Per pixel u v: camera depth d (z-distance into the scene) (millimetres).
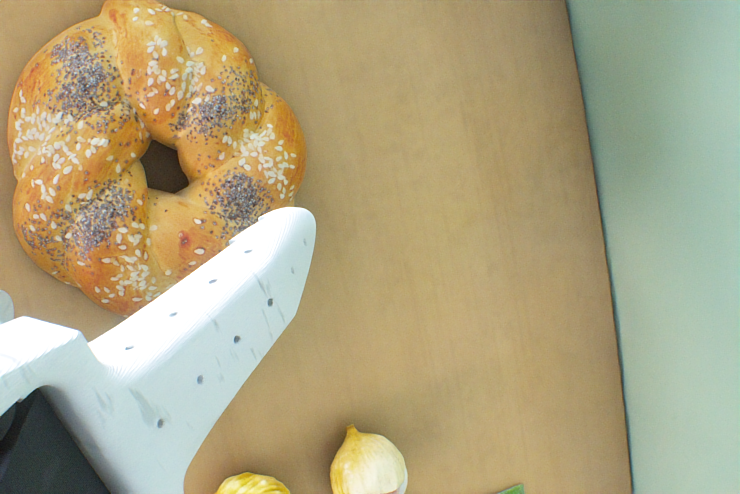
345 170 260
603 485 325
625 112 274
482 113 276
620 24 262
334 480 260
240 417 260
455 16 266
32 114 204
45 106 203
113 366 109
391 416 281
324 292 264
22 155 208
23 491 91
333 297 265
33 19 216
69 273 215
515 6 274
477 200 280
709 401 274
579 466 318
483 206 281
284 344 262
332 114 255
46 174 200
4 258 224
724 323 256
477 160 278
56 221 204
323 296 264
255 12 241
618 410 321
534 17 278
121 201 208
